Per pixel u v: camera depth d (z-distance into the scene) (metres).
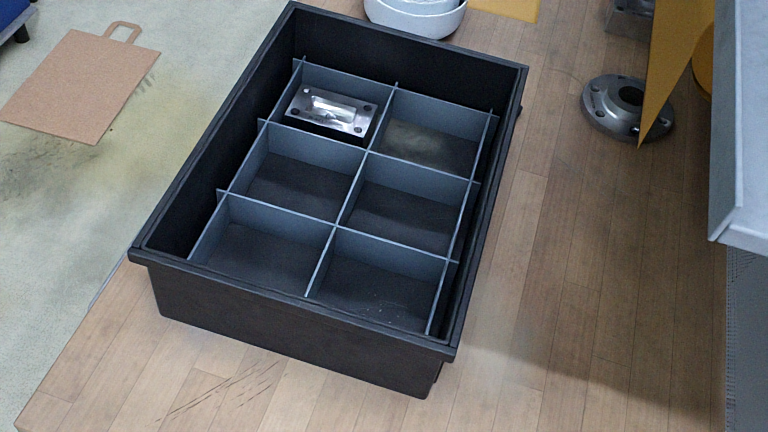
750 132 0.319
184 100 2.134
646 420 0.709
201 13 2.386
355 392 0.694
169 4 2.396
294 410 0.676
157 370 0.685
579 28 1.089
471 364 0.726
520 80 0.817
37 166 1.925
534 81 1.003
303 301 0.611
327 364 0.694
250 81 0.774
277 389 0.687
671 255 0.840
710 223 0.296
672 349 0.762
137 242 0.629
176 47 2.271
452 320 0.615
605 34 1.087
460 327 0.612
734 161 0.291
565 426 0.696
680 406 0.723
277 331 0.671
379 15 0.993
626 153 0.936
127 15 2.339
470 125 0.894
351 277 0.768
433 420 0.685
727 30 0.358
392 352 0.638
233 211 0.778
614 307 0.787
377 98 0.904
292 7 0.852
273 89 0.866
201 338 0.711
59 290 1.708
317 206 0.822
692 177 0.922
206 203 0.752
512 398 0.708
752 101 0.332
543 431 0.691
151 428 0.651
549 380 0.724
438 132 0.916
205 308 0.677
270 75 0.838
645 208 0.881
